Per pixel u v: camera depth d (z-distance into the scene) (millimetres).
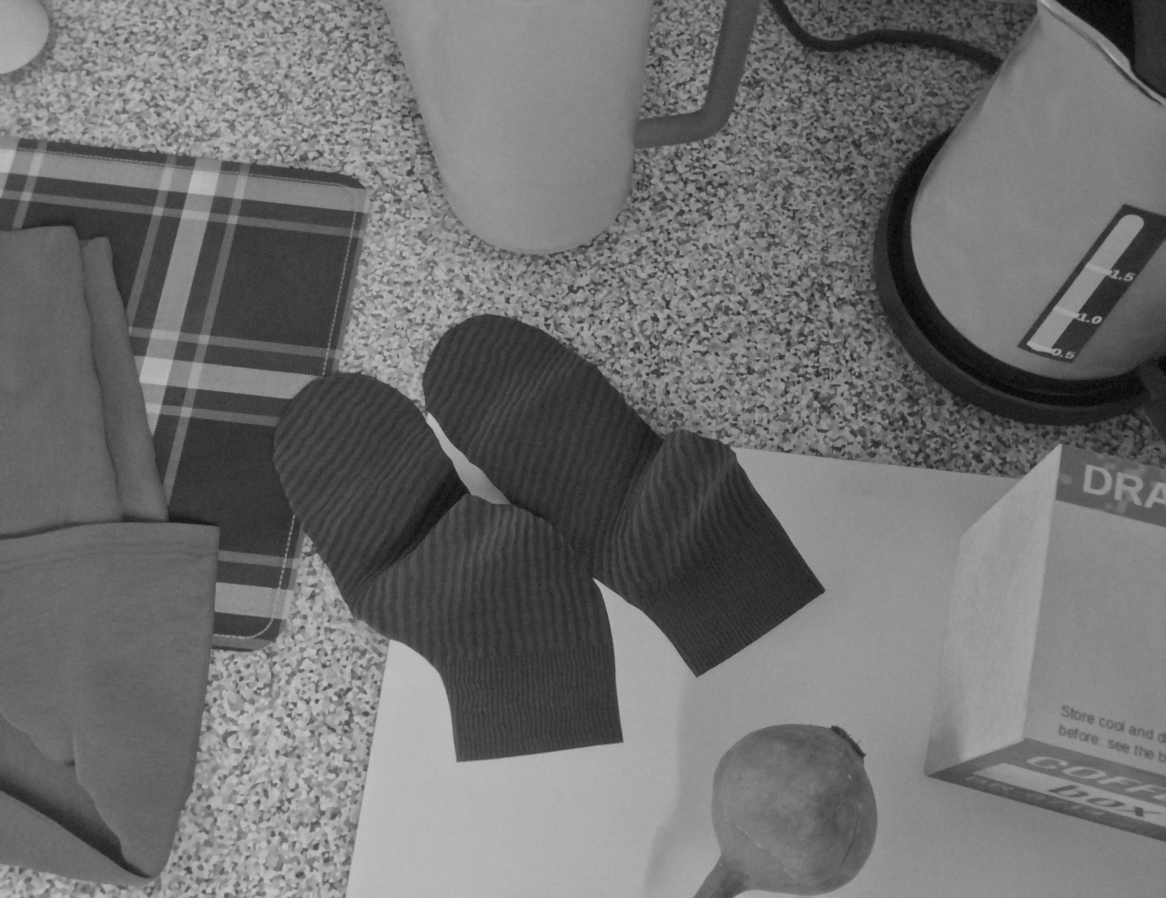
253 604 582
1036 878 548
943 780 559
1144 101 449
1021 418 622
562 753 562
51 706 549
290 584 586
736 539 596
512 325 636
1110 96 458
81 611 562
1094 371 591
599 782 558
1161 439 626
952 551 600
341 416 613
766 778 494
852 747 523
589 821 552
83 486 585
